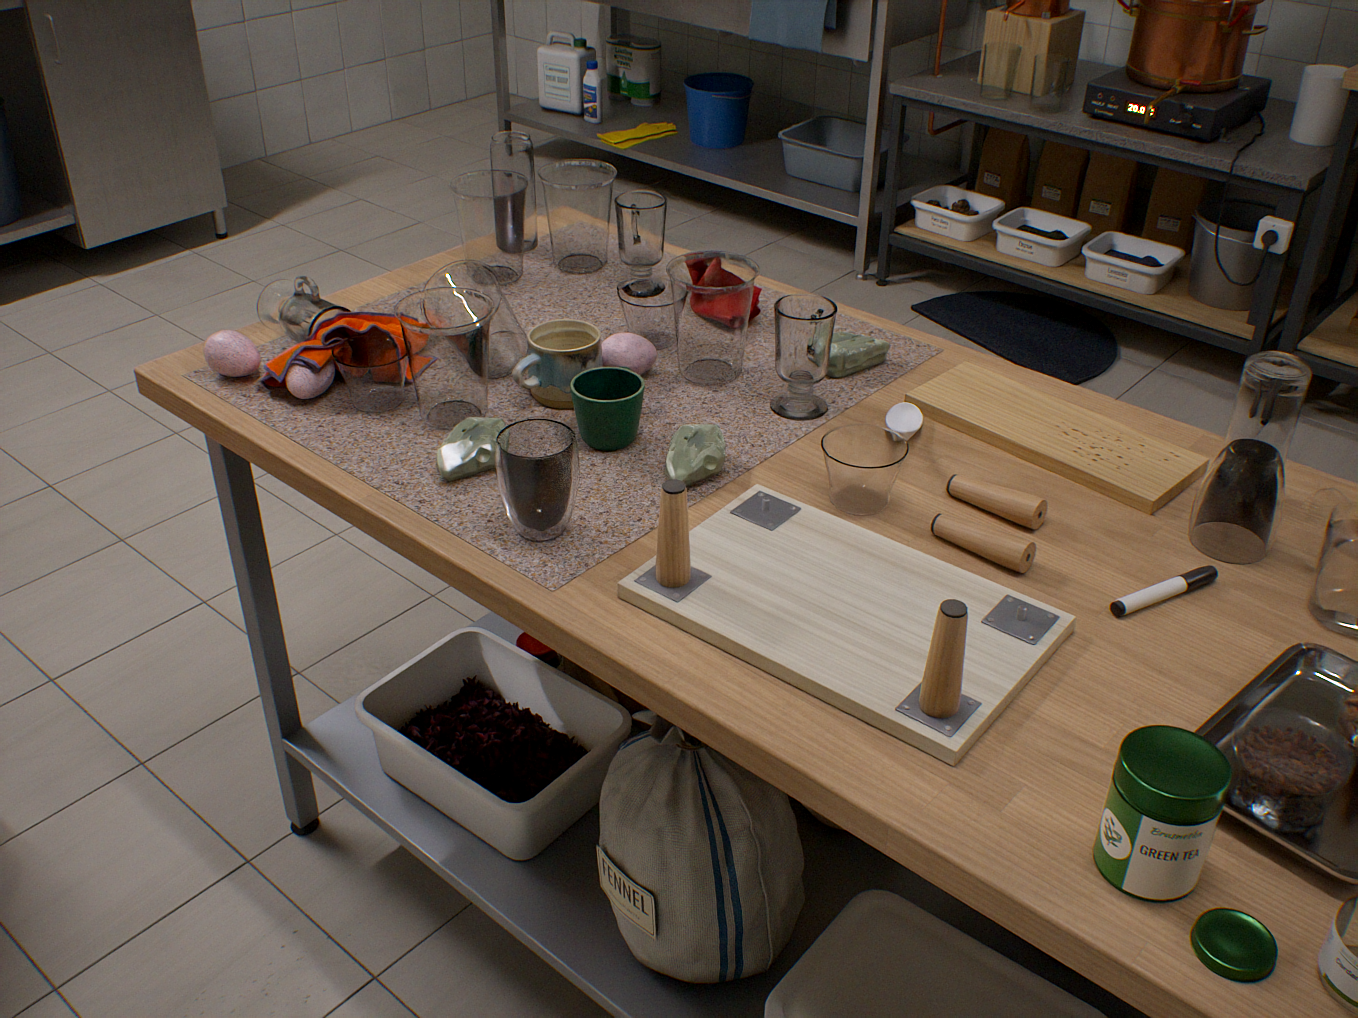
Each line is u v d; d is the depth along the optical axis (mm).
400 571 2823
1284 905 1006
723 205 4653
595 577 1358
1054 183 3986
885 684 1193
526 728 2003
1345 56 3503
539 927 1767
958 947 1582
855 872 1847
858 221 4016
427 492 1491
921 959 1566
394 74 5385
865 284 4086
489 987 1951
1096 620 1301
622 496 1485
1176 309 3511
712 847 1573
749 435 1599
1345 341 3314
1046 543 1412
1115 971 973
